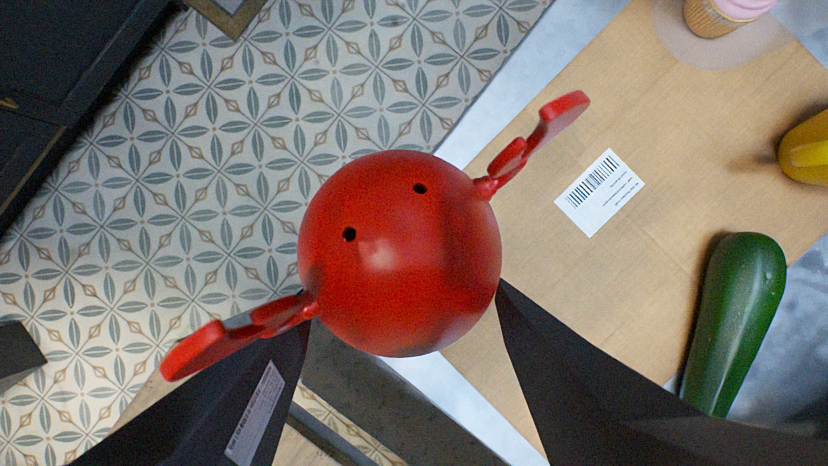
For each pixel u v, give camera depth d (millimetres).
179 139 1076
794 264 319
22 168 958
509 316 97
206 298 1086
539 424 86
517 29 1046
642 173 315
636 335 319
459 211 64
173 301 1088
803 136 283
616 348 319
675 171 315
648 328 318
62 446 1107
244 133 1071
